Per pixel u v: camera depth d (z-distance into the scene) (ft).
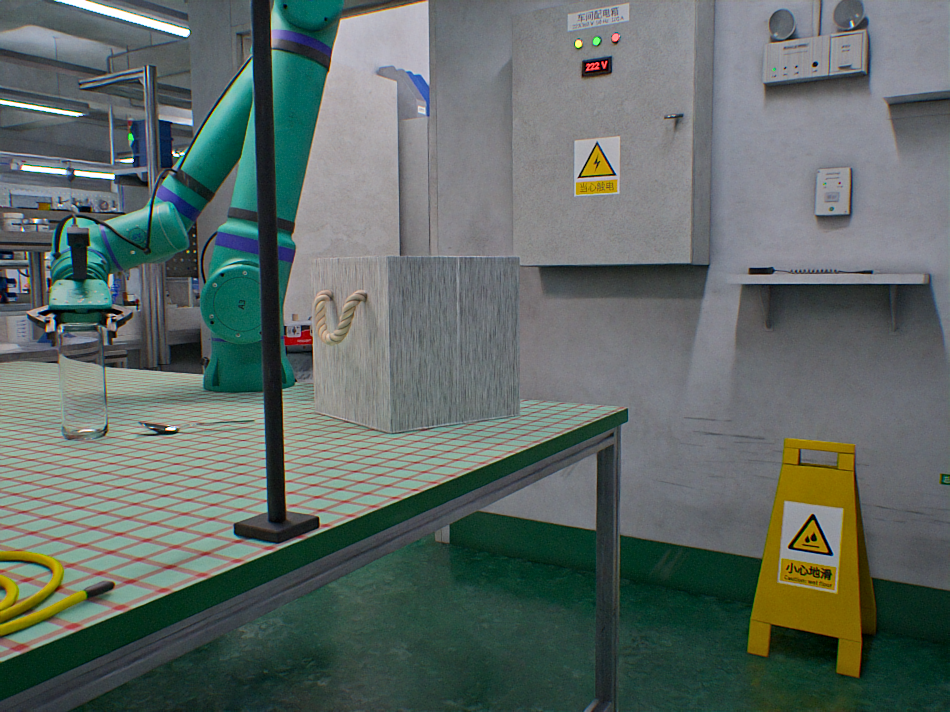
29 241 9.325
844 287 7.896
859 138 7.714
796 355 8.180
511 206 9.704
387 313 4.333
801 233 8.055
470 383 4.674
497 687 6.937
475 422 4.715
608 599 5.218
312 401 5.532
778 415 8.321
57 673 1.952
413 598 8.846
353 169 13.880
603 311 9.213
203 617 2.368
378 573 9.589
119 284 22.679
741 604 8.623
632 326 9.050
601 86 8.369
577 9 8.431
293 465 3.691
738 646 7.661
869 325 7.811
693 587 8.936
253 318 5.404
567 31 8.509
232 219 5.478
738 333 8.457
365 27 15.069
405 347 4.397
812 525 7.408
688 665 7.299
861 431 7.930
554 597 8.845
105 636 2.059
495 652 7.576
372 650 7.634
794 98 7.979
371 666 7.324
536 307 9.649
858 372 7.897
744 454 8.535
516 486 4.003
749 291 8.363
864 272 7.521
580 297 9.345
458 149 10.015
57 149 39.624
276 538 2.620
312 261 4.962
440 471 3.560
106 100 32.197
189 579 2.322
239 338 5.397
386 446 4.081
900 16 7.452
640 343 9.019
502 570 9.656
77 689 2.040
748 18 8.135
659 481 9.046
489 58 9.683
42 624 2.030
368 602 8.747
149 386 6.332
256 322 5.411
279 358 2.682
